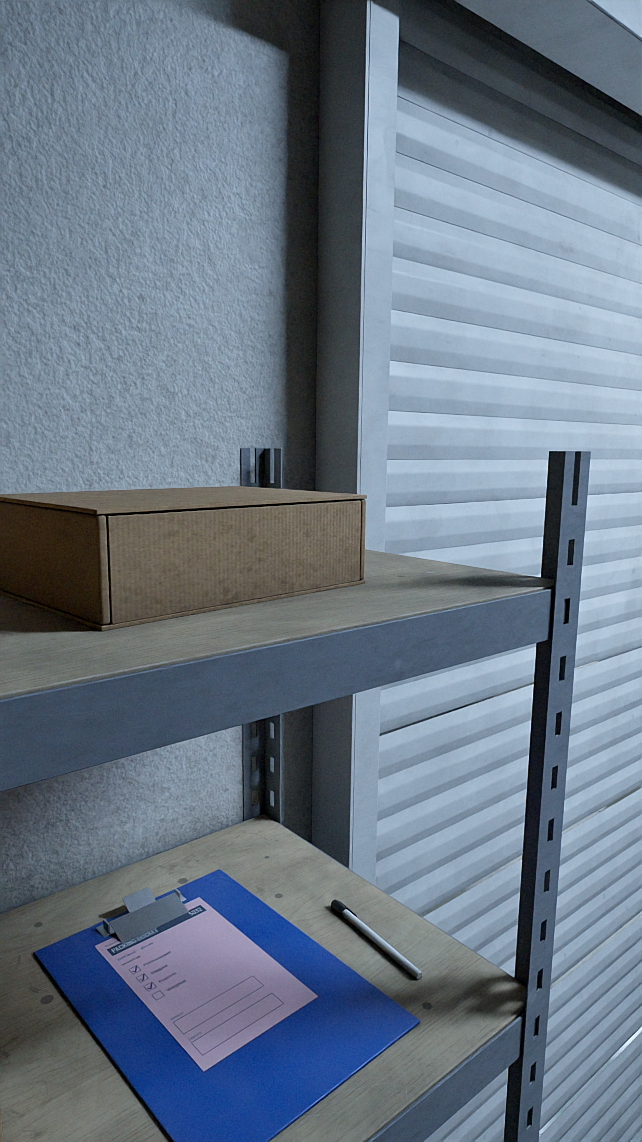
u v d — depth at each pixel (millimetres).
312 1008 667
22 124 710
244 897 831
